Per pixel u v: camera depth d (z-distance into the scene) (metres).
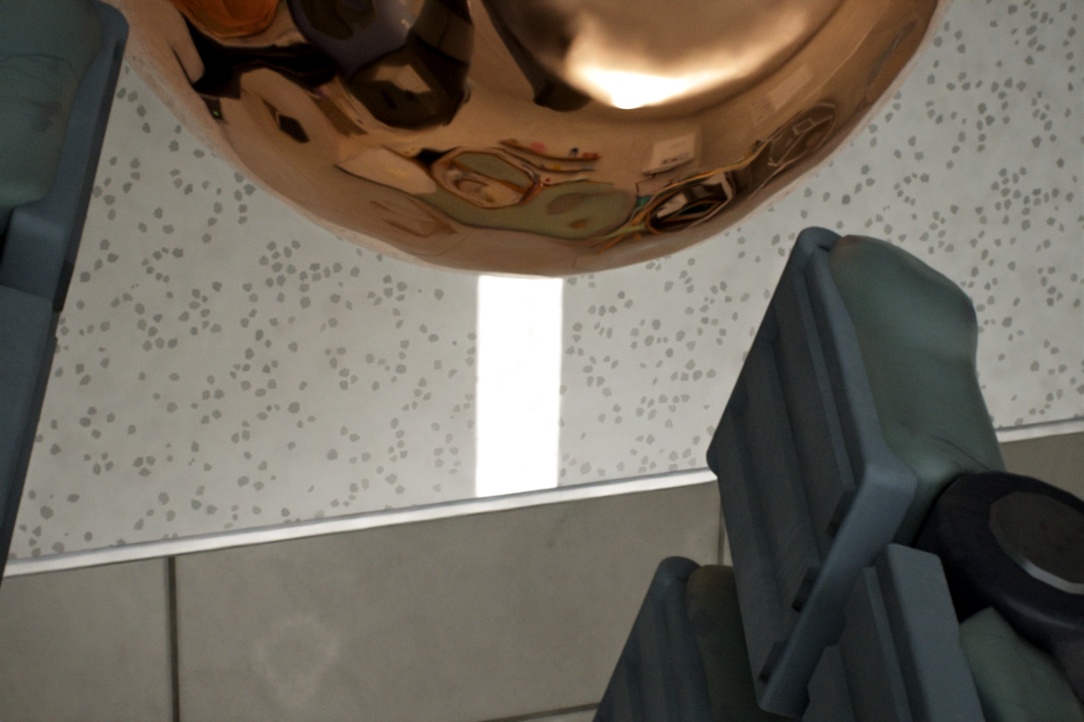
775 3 0.221
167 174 0.331
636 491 0.368
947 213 0.369
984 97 0.365
